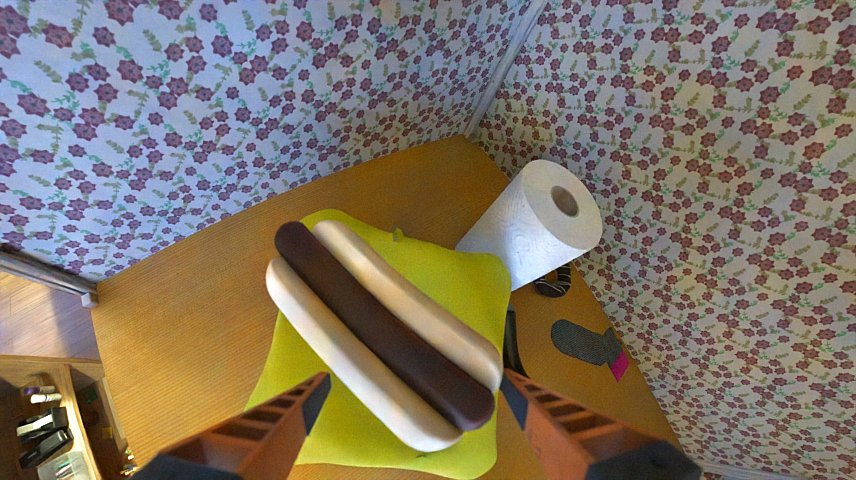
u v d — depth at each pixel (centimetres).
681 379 42.4
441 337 11.6
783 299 23.4
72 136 14.2
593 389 45.9
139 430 22.9
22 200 13.5
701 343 36.9
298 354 18.4
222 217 38.5
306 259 12.9
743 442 32.4
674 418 46.2
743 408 31.7
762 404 28.5
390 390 10.2
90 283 26.1
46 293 69.1
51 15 7.9
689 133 27.7
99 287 27.5
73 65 10.9
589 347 49.4
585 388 45.5
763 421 28.6
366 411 18.3
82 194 18.3
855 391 16.3
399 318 12.9
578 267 56.8
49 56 9.3
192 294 32.8
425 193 53.2
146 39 13.6
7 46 7.1
